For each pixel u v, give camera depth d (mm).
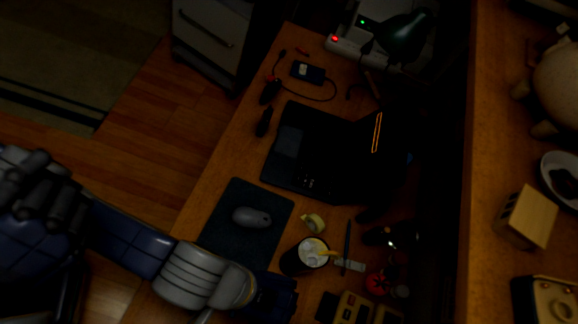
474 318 373
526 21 713
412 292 910
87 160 1599
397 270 879
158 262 397
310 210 942
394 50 812
